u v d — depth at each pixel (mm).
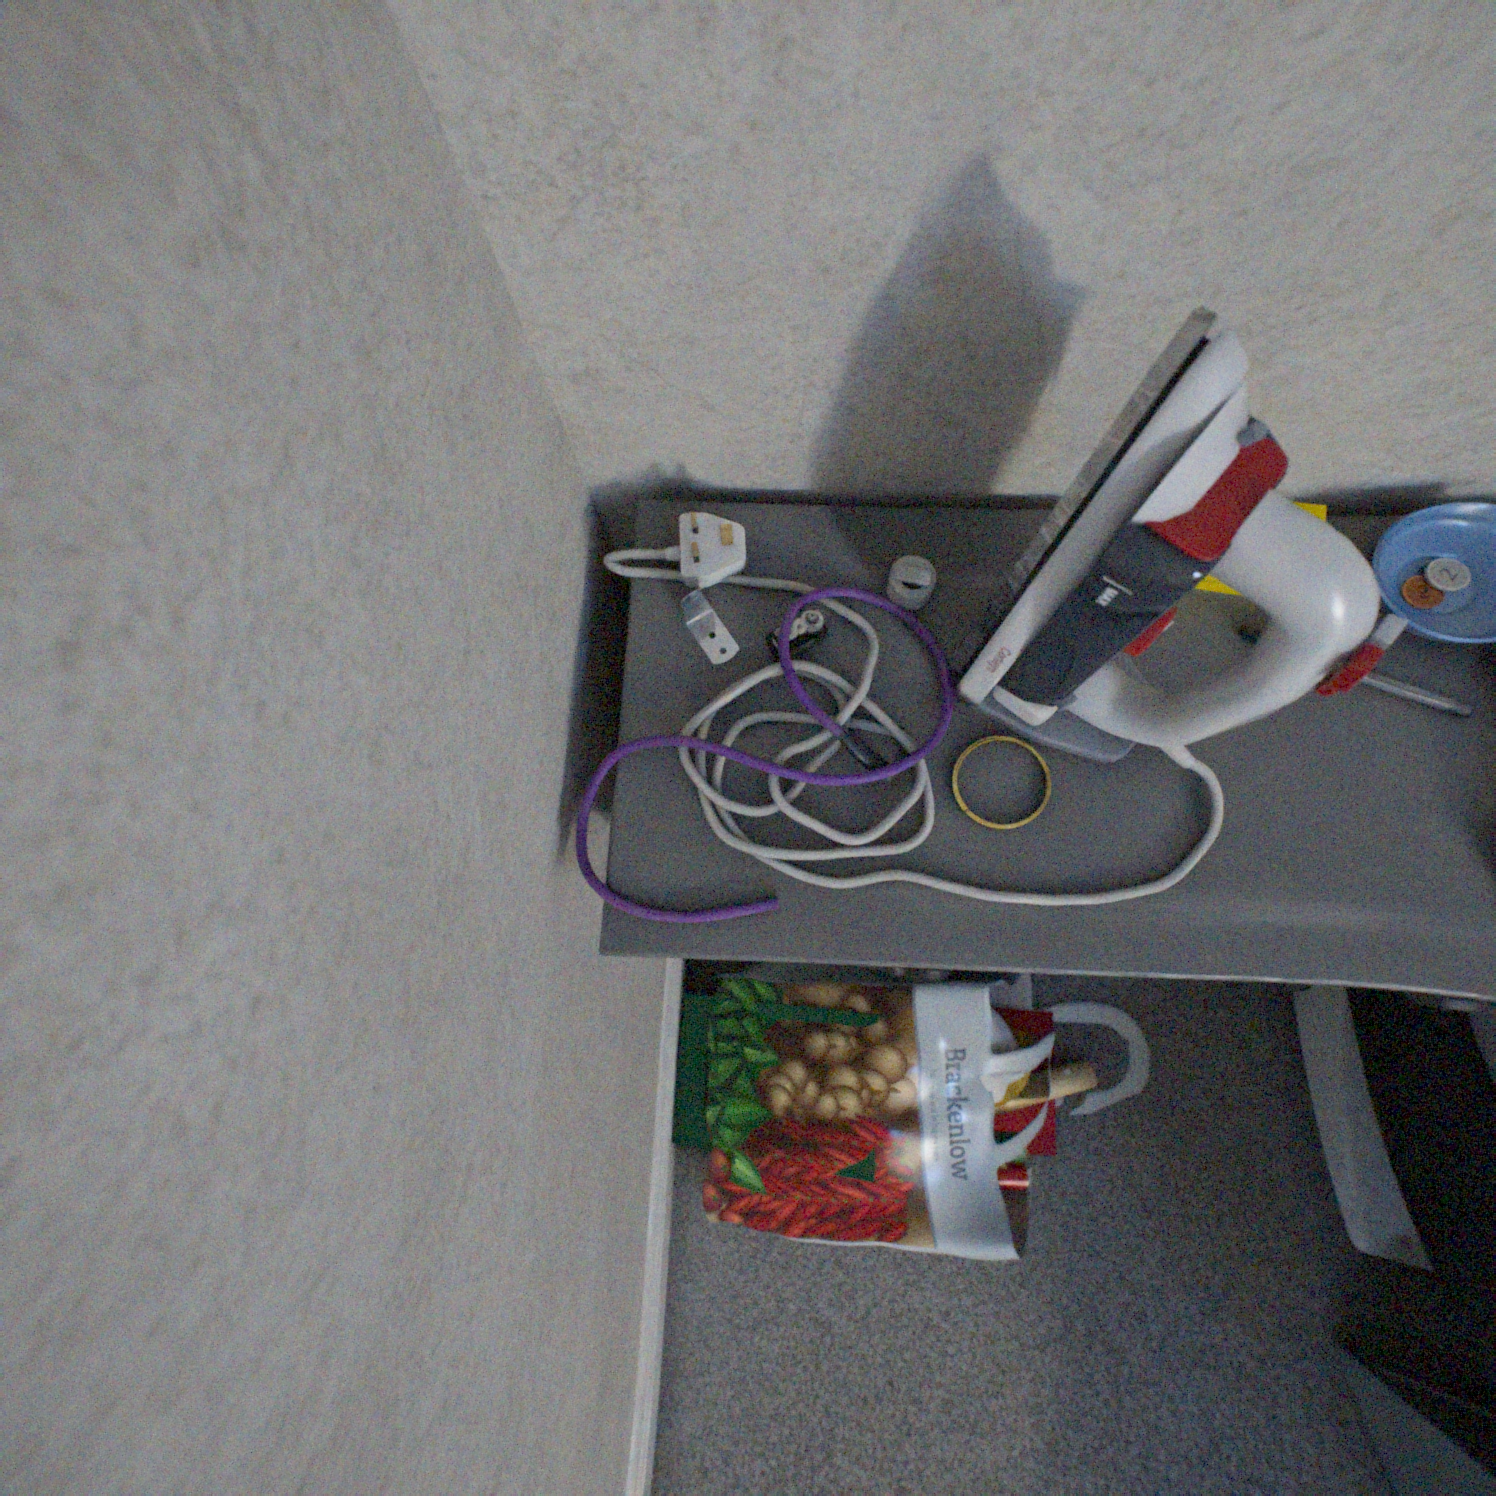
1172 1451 1097
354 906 292
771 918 514
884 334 450
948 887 512
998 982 1092
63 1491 216
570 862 588
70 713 178
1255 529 328
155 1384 228
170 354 204
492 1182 448
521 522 460
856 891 518
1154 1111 1189
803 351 465
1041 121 338
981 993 1009
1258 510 328
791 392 499
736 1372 1111
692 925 513
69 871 180
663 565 577
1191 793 533
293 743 253
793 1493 1083
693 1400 1104
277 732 245
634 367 483
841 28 310
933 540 581
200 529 211
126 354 193
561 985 578
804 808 532
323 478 265
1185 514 332
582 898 629
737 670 557
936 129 340
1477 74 351
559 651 542
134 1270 212
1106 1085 1198
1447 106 357
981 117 336
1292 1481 1098
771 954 509
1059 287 414
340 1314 300
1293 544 325
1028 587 407
